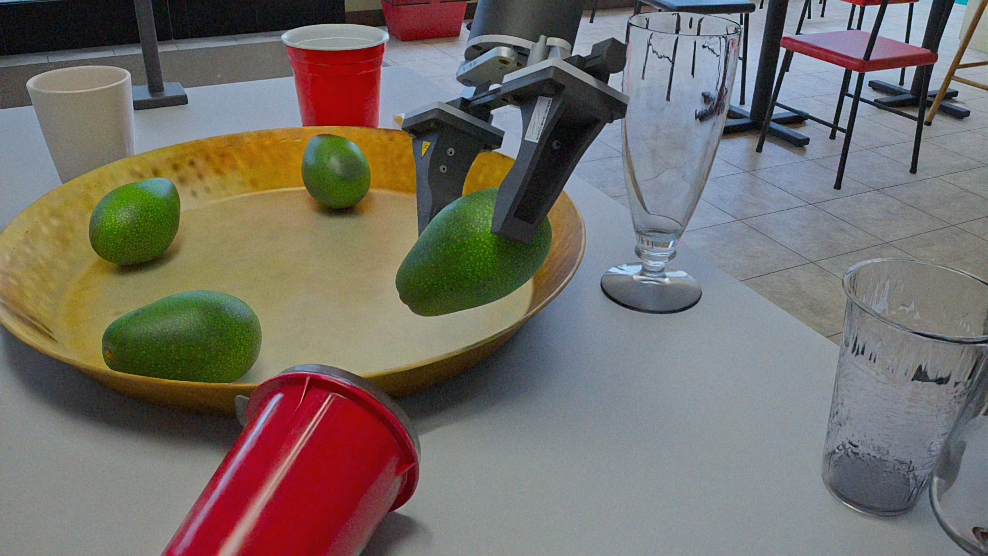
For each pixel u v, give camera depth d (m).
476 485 0.427
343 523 0.330
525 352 0.535
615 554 0.389
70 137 0.670
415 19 4.637
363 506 0.342
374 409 0.359
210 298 0.472
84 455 0.437
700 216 2.705
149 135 0.871
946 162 3.226
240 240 0.661
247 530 0.306
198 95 0.997
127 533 0.391
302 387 0.363
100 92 0.661
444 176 0.478
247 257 0.636
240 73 4.009
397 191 0.751
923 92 2.975
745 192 2.894
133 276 0.606
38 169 0.782
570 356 0.533
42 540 0.385
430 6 4.633
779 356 0.539
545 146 0.398
